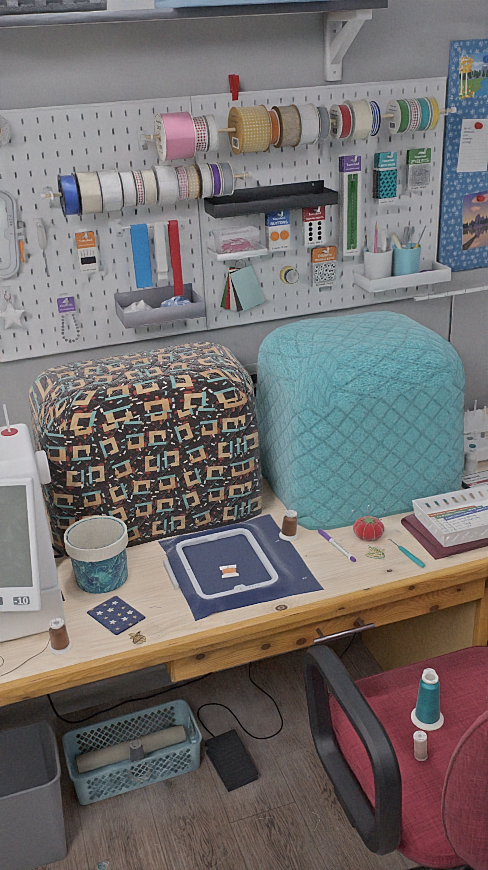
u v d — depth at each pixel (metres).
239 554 1.850
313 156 1.993
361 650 2.653
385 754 1.372
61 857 2.024
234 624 1.636
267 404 2.000
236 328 2.138
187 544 1.885
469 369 2.439
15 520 1.489
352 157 1.968
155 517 1.884
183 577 1.760
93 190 1.741
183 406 1.803
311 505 1.891
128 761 2.291
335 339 1.869
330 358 1.808
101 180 1.749
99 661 1.558
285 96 1.911
